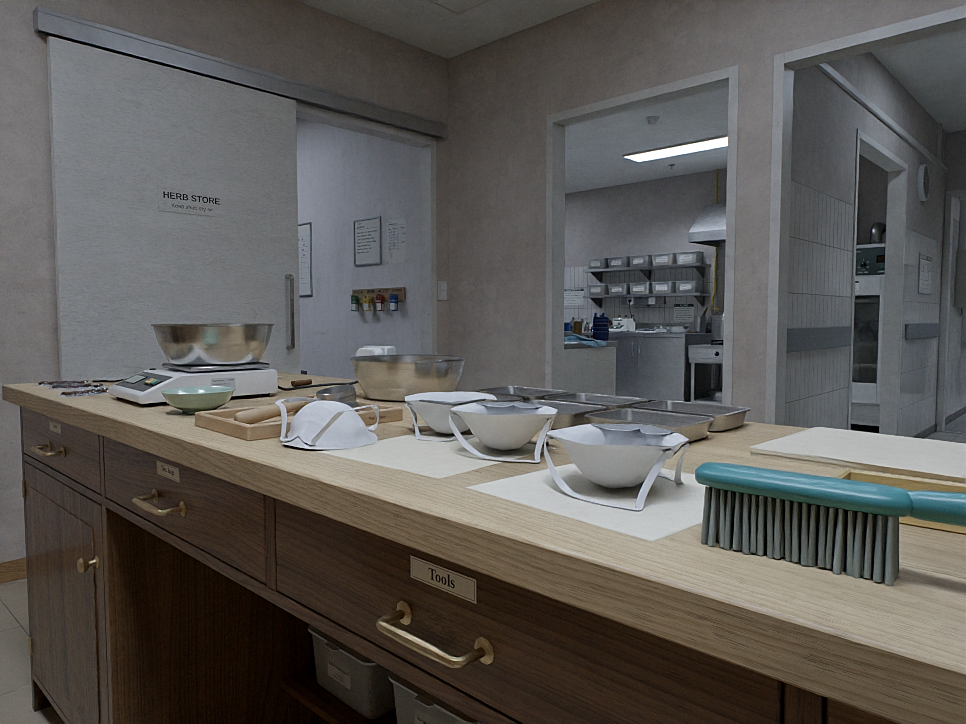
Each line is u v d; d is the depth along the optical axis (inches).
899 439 34.46
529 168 149.07
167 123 115.83
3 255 101.25
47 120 104.66
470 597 23.67
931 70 173.22
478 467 29.96
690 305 299.99
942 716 13.04
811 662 14.68
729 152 117.63
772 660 15.27
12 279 102.20
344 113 143.97
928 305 221.34
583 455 24.99
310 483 28.44
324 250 205.91
